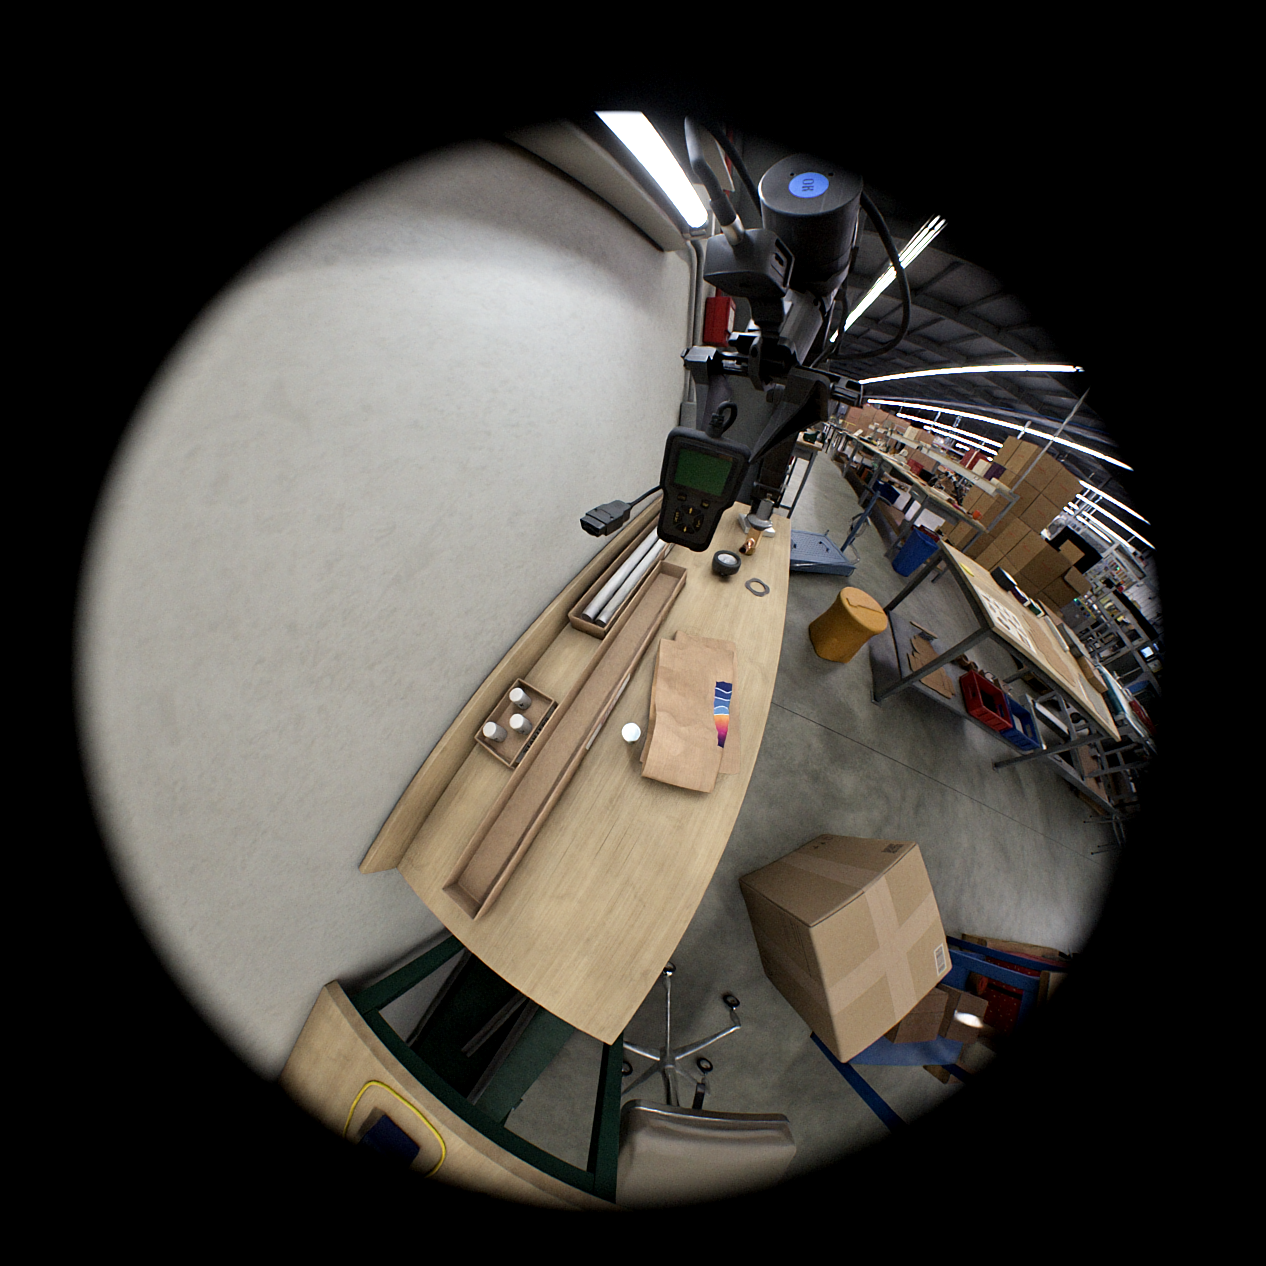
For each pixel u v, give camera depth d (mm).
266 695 87
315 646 116
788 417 119
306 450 64
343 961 135
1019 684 964
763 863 824
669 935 189
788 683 1279
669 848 243
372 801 190
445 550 191
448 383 111
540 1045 348
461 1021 369
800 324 75
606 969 170
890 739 1018
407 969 227
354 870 169
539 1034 375
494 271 67
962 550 1306
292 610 94
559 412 214
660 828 256
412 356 79
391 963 228
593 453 299
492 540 234
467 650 265
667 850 242
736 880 803
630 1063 370
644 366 273
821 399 101
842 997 227
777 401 245
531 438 206
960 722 961
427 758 253
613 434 312
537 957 176
